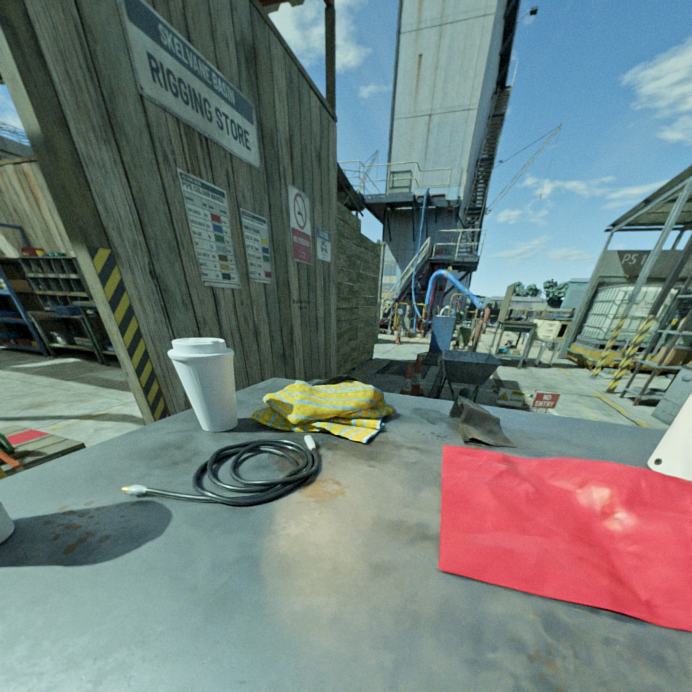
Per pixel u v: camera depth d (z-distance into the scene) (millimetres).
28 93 924
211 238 1658
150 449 428
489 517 312
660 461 416
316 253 2782
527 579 244
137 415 2773
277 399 557
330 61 2417
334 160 2736
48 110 970
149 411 1541
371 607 221
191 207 1507
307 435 466
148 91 1222
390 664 187
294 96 2054
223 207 1690
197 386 436
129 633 197
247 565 251
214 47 1454
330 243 2996
